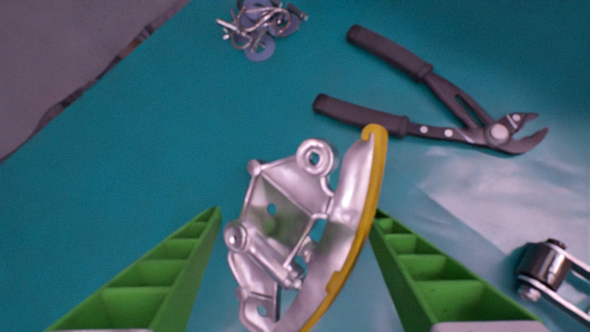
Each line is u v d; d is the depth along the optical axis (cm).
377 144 11.0
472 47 44.5
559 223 35.8
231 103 46.2
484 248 35.9
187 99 47.3
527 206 36.8
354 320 35.1
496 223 36.6
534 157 38.6
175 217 41.5
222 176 42.6
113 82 50.0
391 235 11.3
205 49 50.0
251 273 14.6
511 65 42.9
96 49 48.4
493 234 36.3
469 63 43.7
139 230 41.5
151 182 43.6
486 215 37.0
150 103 47.9
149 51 51.2
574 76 41.3
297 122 43.9
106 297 8.6
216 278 38.3
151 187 43.3
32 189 45.4
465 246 36.2
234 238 14.3
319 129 43.2
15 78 43.6
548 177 37.6
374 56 45.9
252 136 44.0
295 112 44.5
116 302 8.7
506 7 46.0
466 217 37.2
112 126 47.3
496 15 45.7
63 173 45.7
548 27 44.1
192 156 44.1
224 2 52.8
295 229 13.3
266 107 45.3
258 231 14.2
